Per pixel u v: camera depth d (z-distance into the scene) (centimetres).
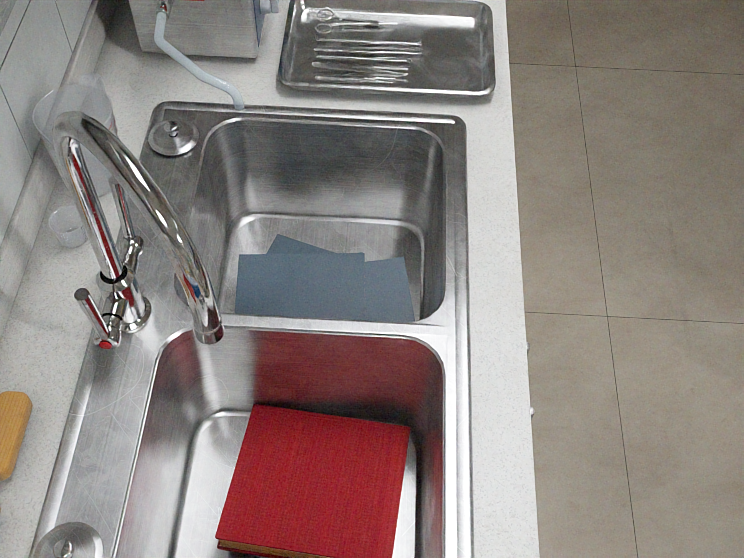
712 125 249.9
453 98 124.6
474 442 93.9
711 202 233.0
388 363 105.7
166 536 103.2
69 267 106.3
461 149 118.3
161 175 114.8
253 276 121.8
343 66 126.4
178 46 125.9
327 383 109.9
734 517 182.8
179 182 114.2
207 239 120.2
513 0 281.2
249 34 123.4
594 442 192.1
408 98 124.5
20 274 104.4
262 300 119.8
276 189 131.7
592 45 269.1
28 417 92.4
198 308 71.6
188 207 111.8
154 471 98.2
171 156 116.8
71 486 89.9
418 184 128.4
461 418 95.0
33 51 106.6
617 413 196.3
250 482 106.6
